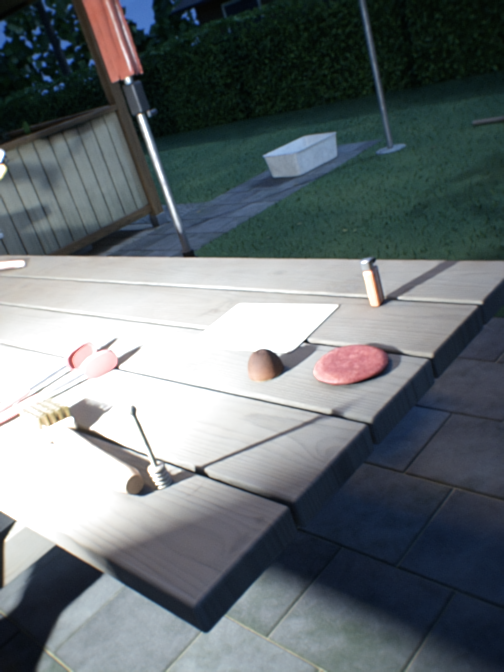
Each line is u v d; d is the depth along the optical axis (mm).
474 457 1773
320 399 830
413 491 1727
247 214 4811
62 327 1378
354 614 1437
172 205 2966
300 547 1665
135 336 1209
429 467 1790
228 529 662
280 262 1339
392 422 789
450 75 7576
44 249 4649
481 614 1348
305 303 1114
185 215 5378
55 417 915
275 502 682
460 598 1396
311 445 748
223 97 9931
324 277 1195
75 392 1066
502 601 1361
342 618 1437
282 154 5399
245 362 983
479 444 1814
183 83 10440
